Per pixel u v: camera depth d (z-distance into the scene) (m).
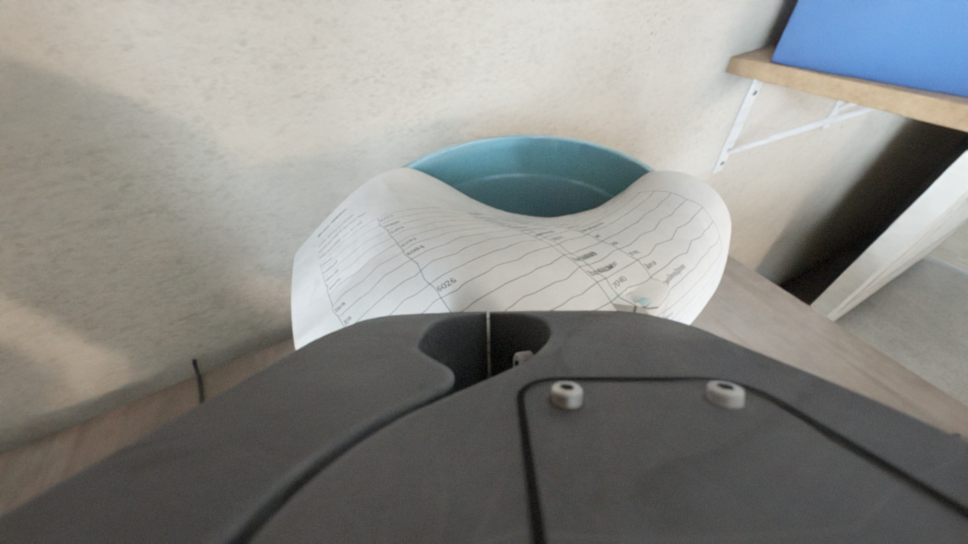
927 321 1.104
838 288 0.806
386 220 0.171
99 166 0.220
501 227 0.163
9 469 0.273
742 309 0.318
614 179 0.225
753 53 0.405
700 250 0.150
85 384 0.309
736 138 0.516
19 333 0.260
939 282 1.205
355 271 0.148
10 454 0.281
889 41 0.300
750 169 0.604
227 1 0.199
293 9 0.214
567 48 0.310
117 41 0.190
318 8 0.218
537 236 0.150
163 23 0.194
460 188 0.262
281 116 0.246
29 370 0.280
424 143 0.306
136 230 0.251
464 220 0.172
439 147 0.315
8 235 0.222
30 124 0.196
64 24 0.179
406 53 0.256
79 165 0.215
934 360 1.013
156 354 0.321
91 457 0.273
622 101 0.377
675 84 0.396
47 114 0.196
